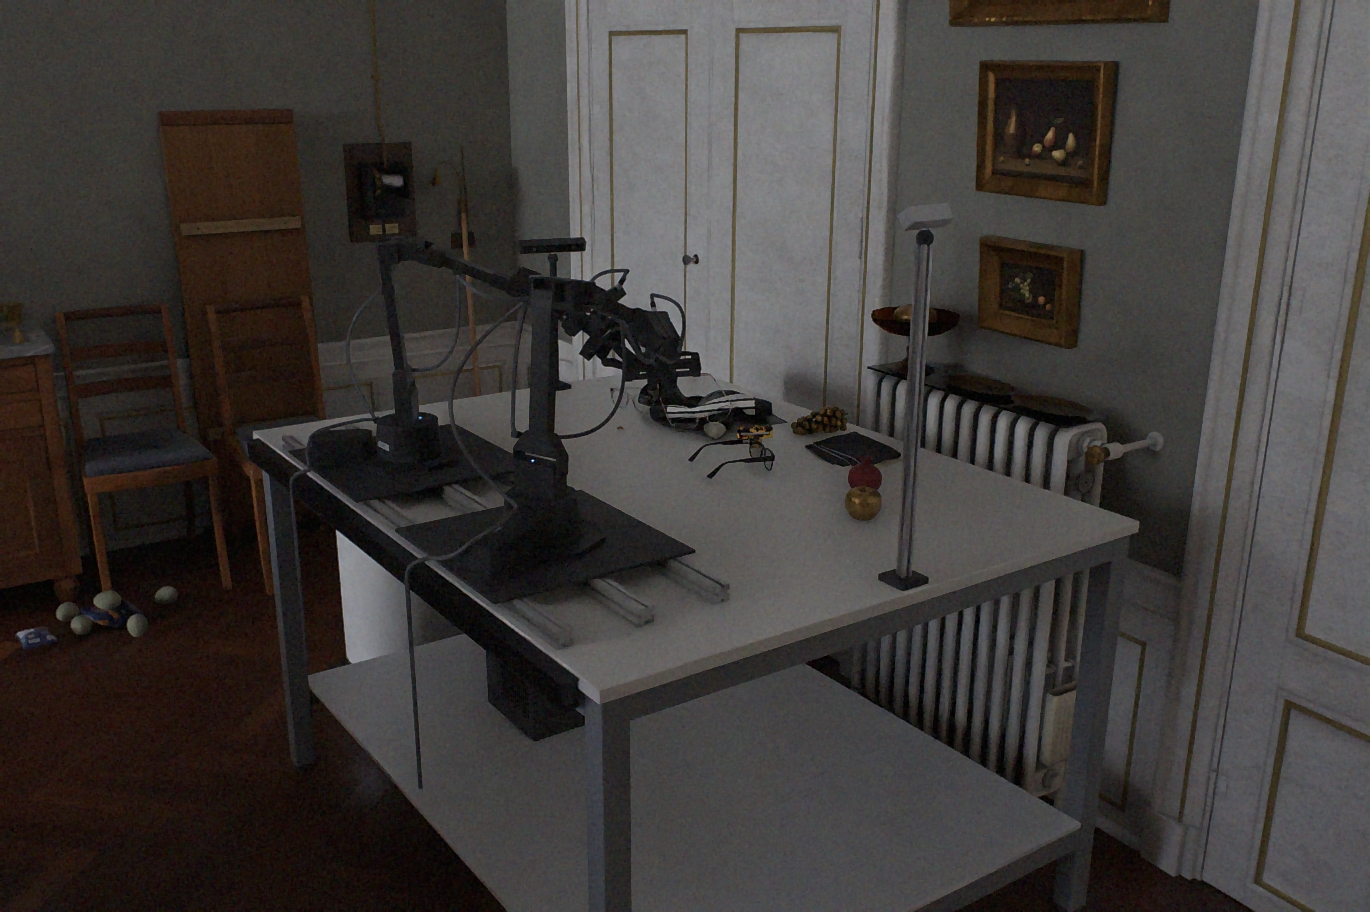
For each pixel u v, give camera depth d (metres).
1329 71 2.259
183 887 2.744
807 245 3.583
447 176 4.937
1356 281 2.276
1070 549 2.304
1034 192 2.829
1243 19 2.378
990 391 2.883
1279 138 2.327
